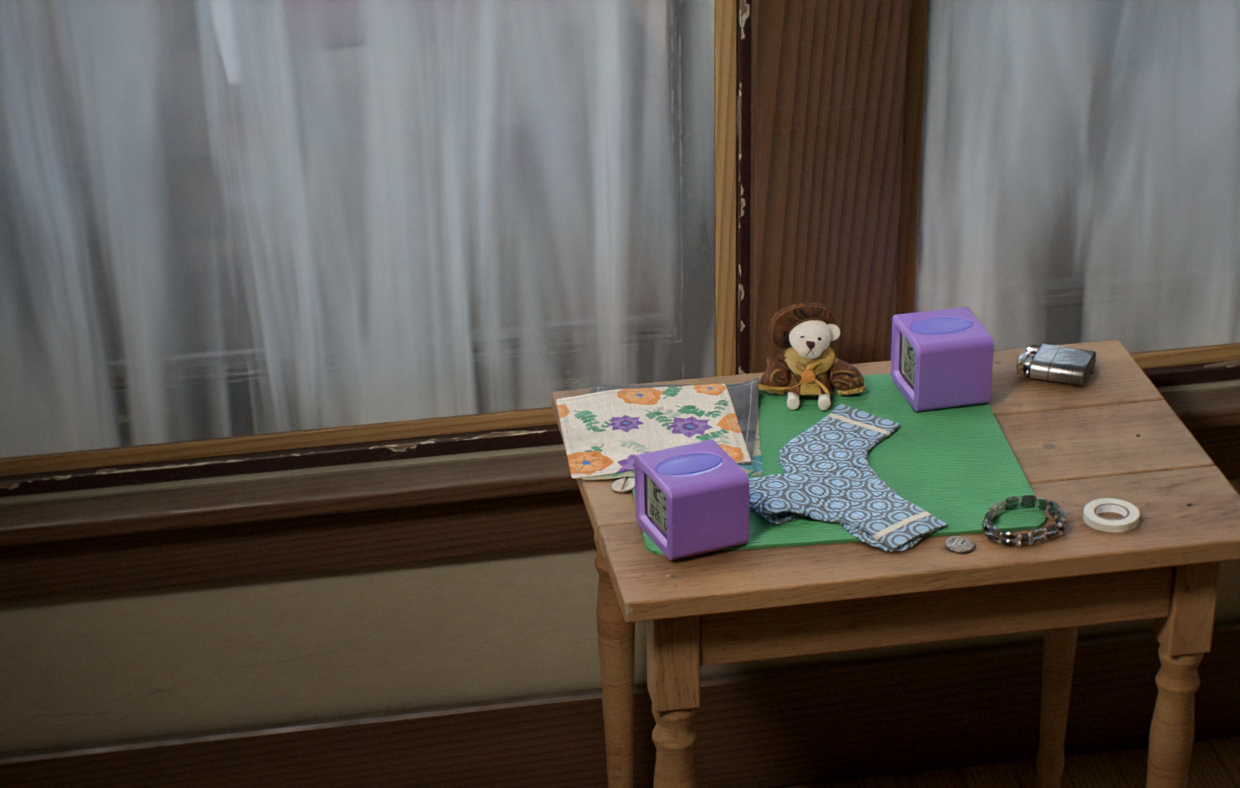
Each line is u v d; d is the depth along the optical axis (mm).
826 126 2578
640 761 2956
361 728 2868
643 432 2525
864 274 2673
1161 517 2386
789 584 2298
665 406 2570
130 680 2807
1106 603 2410
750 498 2393
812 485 2412
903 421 2544
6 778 2825
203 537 2710
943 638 2400
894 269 2676
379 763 2897
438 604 2821
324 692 2857
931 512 2394
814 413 2561
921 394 2542
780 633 2366
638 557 2341
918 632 2392
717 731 2952
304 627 2808
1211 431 2850
